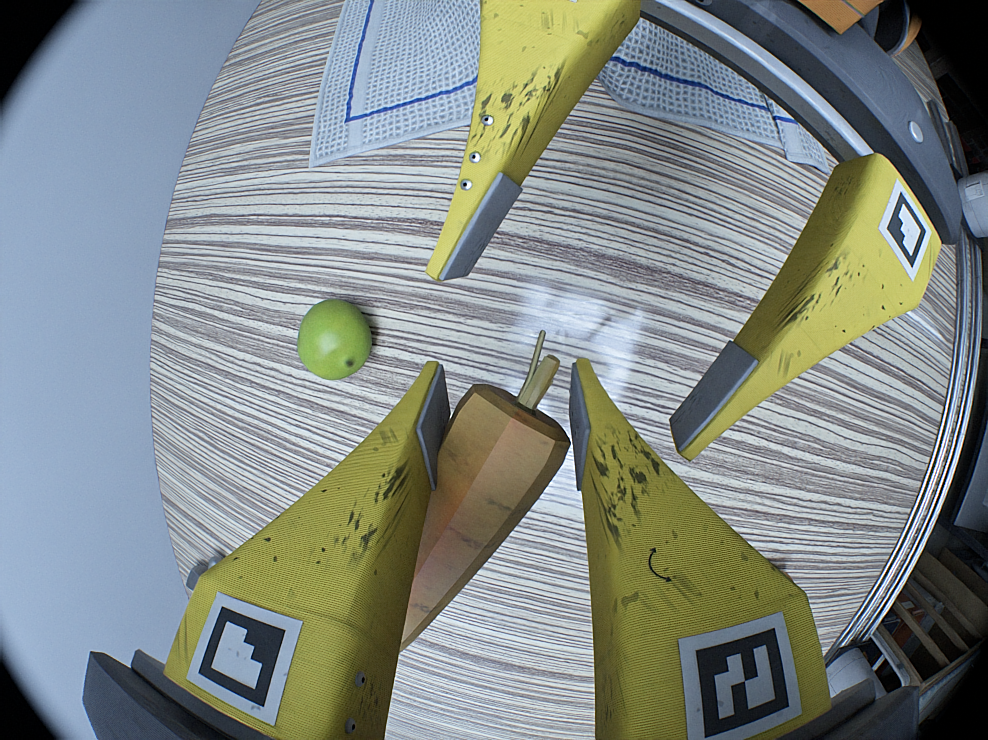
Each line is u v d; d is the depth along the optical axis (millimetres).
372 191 324
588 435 79
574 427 97
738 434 294
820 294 58
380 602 54
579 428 87
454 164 307
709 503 307
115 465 366
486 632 373
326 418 367
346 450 367
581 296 305
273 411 380
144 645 361
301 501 63
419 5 263
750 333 79
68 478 266
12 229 116
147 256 372
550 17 54
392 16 284
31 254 162
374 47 295
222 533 440
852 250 51
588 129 280
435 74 289
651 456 68
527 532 344
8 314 143
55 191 167
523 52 59
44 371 221
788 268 73
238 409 392
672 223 280
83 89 126
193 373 404
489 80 64
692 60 225
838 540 279
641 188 281
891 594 246
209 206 365
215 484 424
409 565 71
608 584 52
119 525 365
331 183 330
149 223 355
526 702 385
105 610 290
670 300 291
